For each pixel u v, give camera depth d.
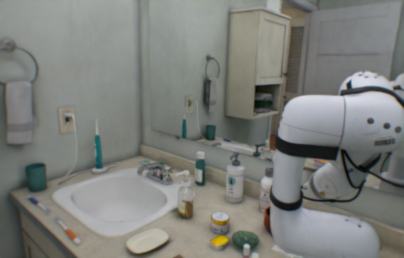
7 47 1.004
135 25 1.449
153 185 1.211
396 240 0.830
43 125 1.186
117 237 0.851
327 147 0.410
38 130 1.174
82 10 1.230
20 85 1.051
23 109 1.067
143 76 1.505
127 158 1.554
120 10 1.370
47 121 1.196
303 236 0.449
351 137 0.390
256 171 1.133
